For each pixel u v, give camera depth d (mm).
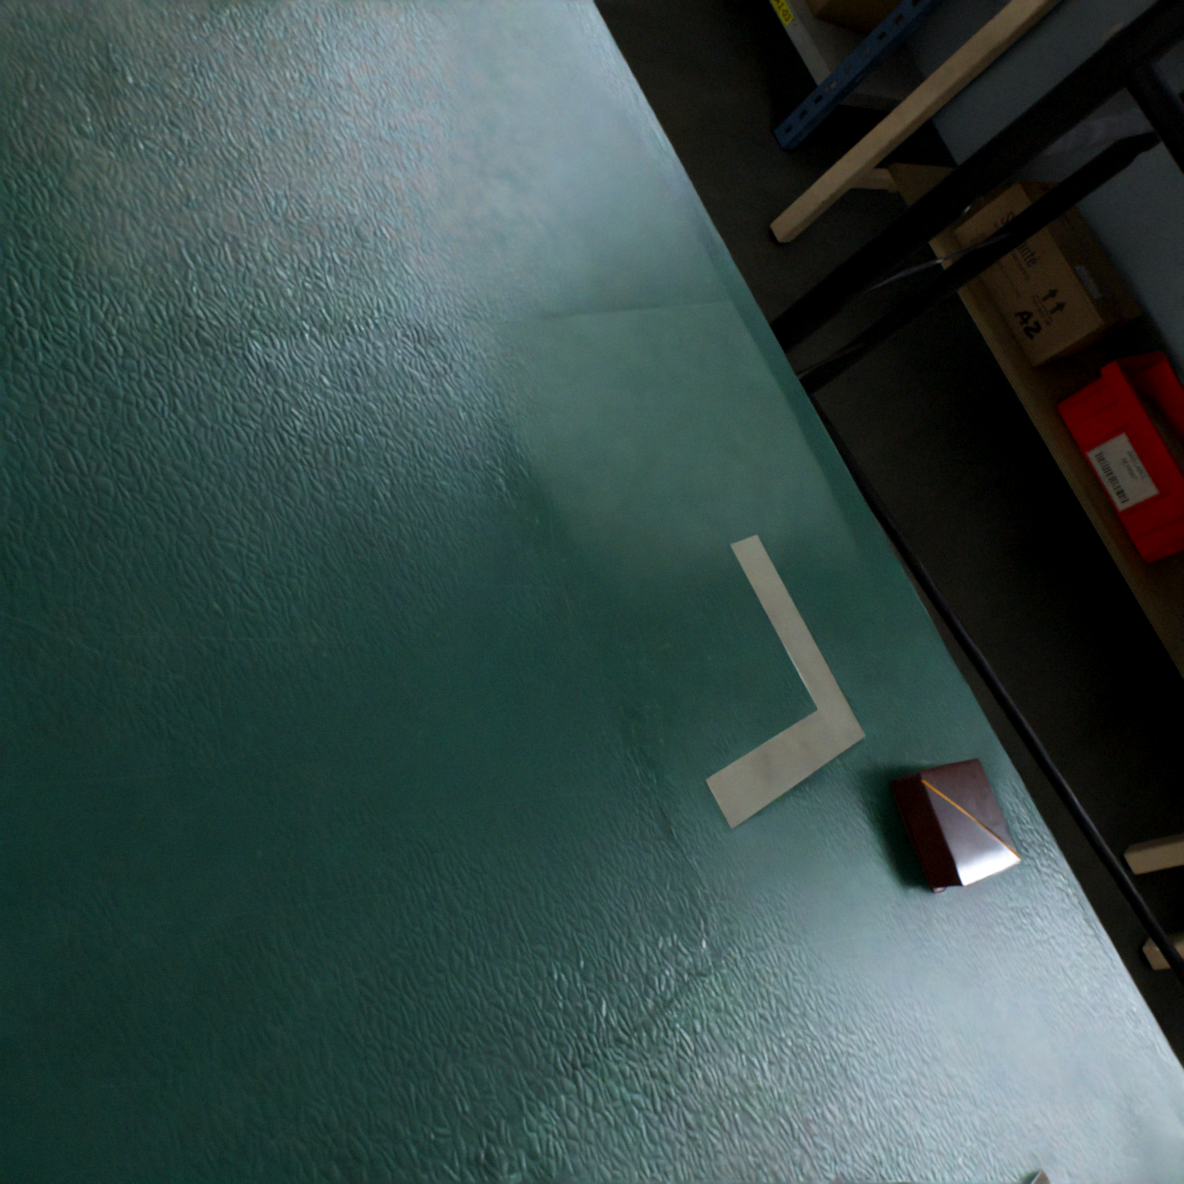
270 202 223
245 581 183
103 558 170
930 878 261
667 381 283
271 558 188
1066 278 1856
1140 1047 287
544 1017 184
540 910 192
